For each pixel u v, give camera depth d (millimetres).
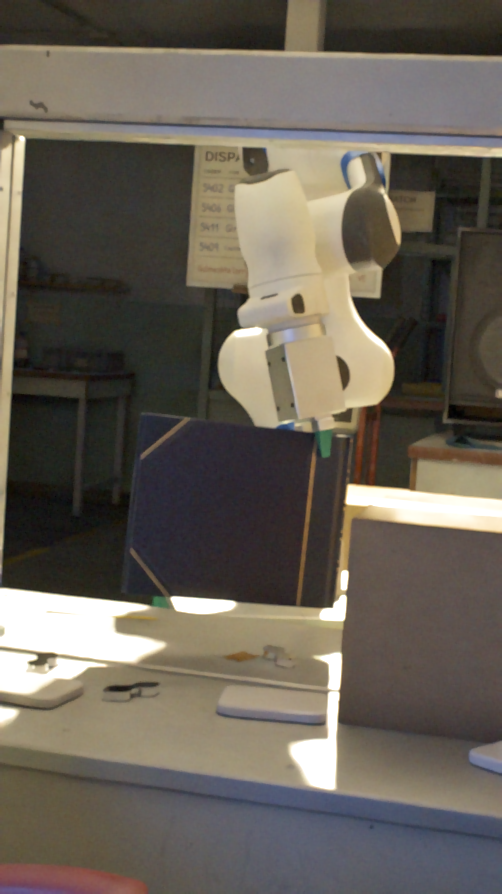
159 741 1258
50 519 7738
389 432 5494
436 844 1153
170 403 8395
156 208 8335
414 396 5548
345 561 2989
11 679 1388
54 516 7862
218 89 1411
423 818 1141
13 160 1522
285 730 1319
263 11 5318
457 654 1325
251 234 1615
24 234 8541
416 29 5444
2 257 1514
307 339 1618
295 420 1635
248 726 1324
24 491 8649
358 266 1689
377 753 1267
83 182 8431
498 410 4573
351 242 1665
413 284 8009
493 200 7857
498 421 4385
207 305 5613
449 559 1321
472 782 1203
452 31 5435
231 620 1792
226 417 5644
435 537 1323
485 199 5330
